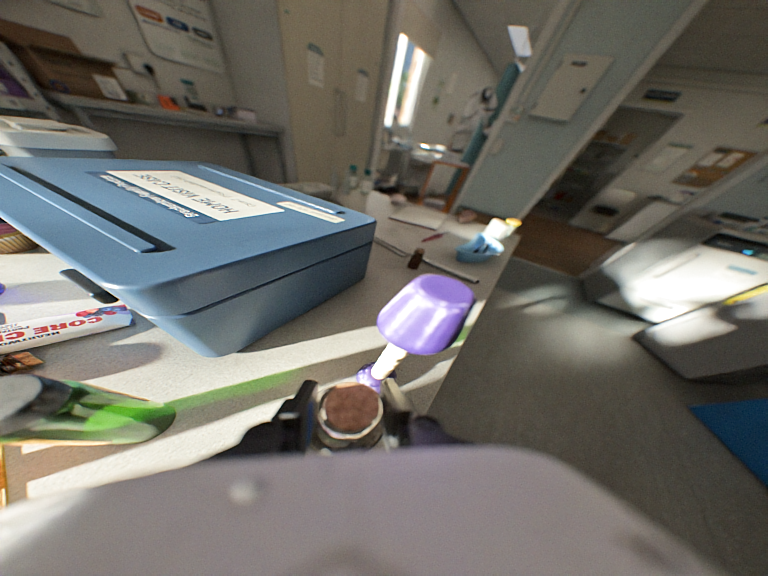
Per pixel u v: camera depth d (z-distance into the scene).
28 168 0.206
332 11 1.374
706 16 2.085
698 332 1.318
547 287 2.063
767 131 2.996
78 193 0.183
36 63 0.892
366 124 2.143
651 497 0.804
